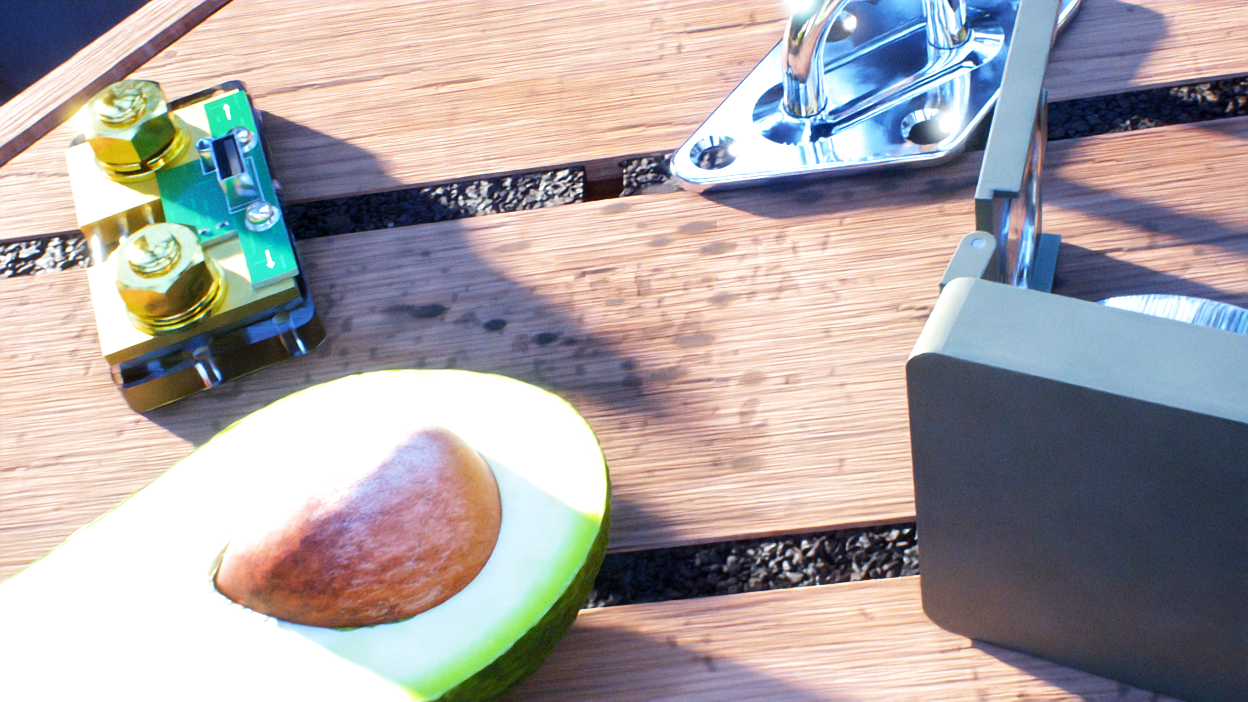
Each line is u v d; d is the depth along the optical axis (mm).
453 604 283
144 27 442
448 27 422
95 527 305
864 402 334
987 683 295
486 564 287
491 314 364
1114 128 366
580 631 314
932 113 372
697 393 342
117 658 288
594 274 365
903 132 370
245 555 287
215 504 304
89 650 290
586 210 377
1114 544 267
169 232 361
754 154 373
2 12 1524
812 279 354
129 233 385
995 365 252
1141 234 347
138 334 362
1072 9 383
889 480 322
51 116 429
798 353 344
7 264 399
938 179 364
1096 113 369
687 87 395
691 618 312
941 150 364
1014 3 388
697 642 309
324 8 434
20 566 345
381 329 366
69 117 430
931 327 260
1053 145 365
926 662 299
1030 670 295
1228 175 352
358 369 361
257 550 286
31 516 352
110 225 388
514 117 399
